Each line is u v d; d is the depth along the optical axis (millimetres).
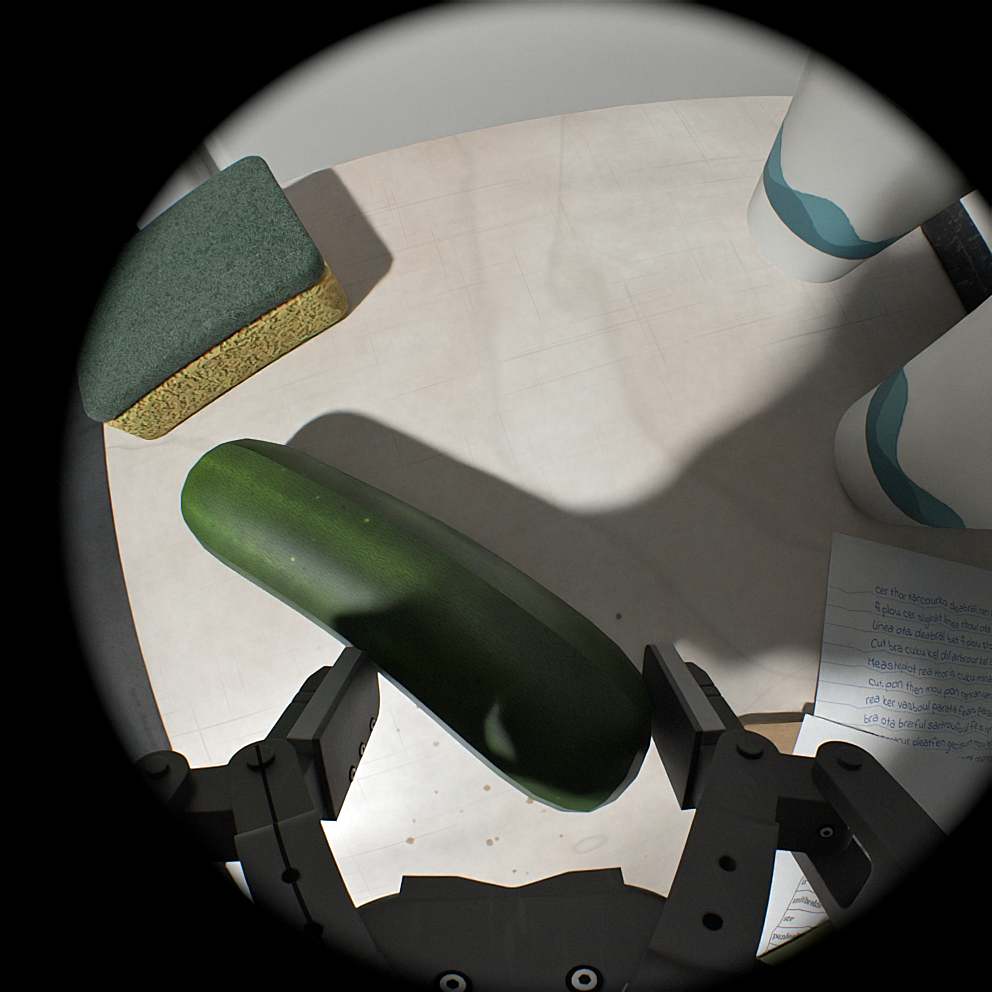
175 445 148
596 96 217
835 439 173
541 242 174
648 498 162
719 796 69
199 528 109
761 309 179
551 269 172
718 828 58
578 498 160
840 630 160
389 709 143
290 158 190
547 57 186
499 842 139
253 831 52
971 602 168
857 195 130
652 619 156
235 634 141
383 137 200
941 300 193
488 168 177
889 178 118
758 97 201
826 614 160
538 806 142
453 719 102
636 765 100
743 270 182
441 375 162
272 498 109
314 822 55
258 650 141
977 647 164
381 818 137
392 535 113
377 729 141
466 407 161
